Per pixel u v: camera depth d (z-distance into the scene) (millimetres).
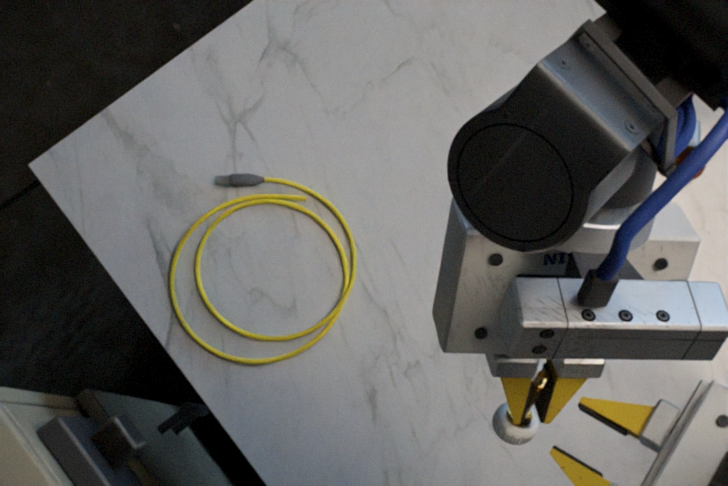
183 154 908
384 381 880
